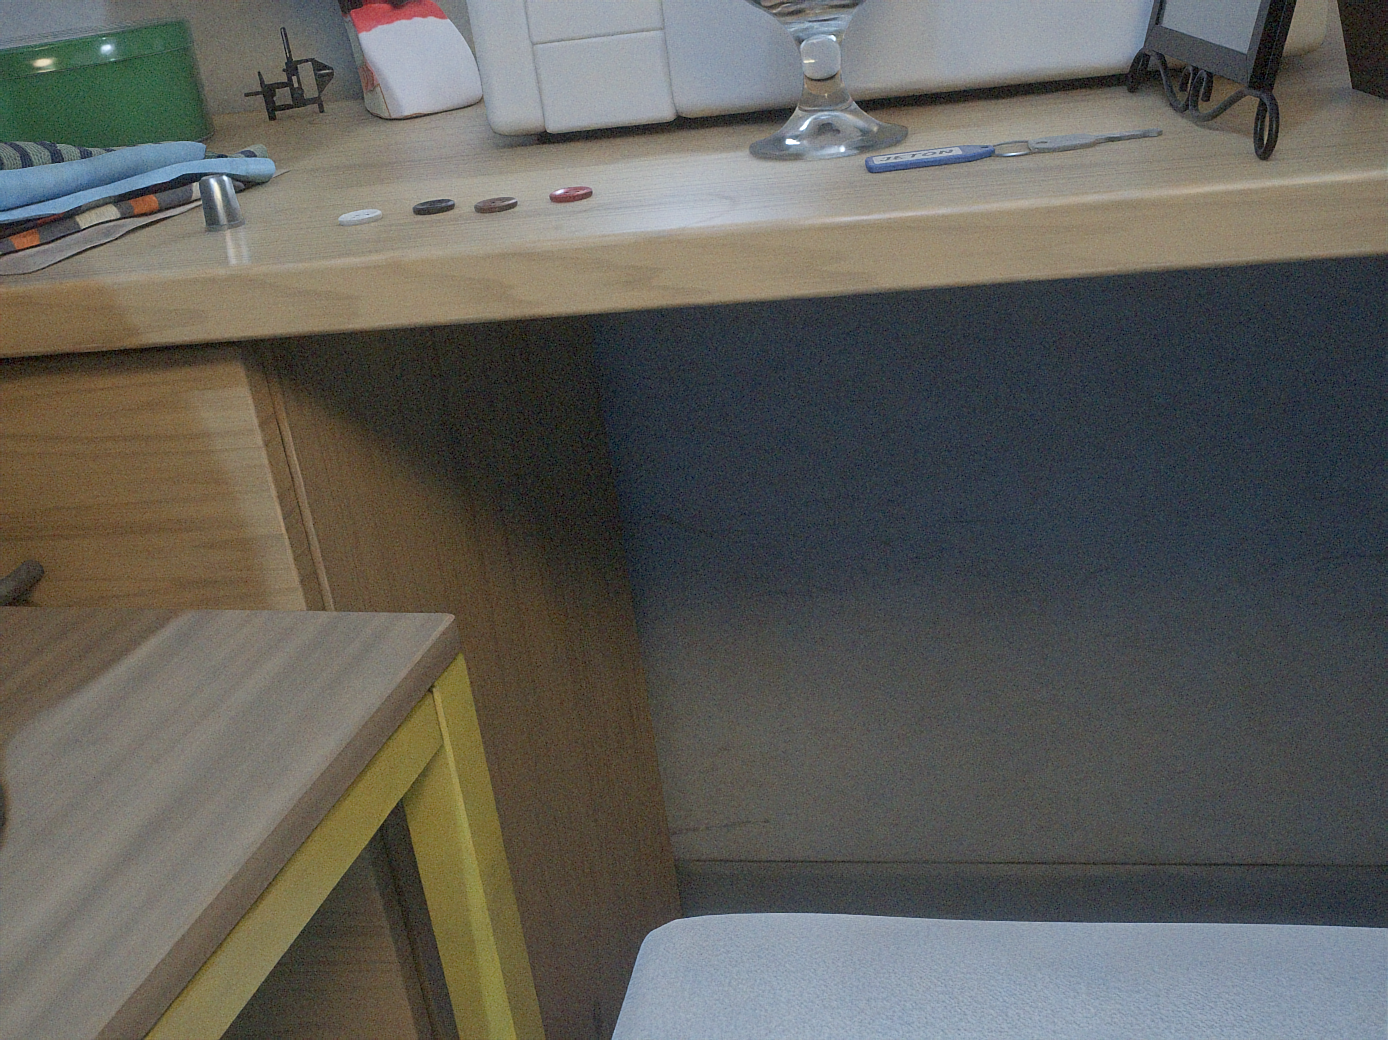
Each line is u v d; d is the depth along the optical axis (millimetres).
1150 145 547
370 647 518
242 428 604
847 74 689
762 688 1225
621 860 1114
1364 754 1153
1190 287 1026
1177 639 1140
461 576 812
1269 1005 476
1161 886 1226
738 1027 501
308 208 653
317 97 1004
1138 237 490
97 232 651
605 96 713
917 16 673
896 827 1260
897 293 1064
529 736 915
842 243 508
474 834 550
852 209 509
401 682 496
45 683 524
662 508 1171
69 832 431
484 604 846
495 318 543
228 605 643
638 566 1197
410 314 548
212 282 557
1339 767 1161
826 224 507
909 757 1228
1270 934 530
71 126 860
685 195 571
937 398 1092
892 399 1099
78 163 671
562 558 998
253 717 481
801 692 1220
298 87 998
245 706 489
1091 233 492
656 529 1180
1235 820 1198
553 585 976
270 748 461
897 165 562
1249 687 1146
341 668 506
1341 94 593
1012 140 591
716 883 1307
